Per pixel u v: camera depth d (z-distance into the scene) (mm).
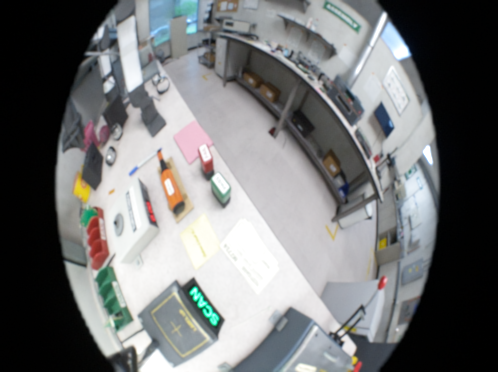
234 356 143
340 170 1326
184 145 297
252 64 1916
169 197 200
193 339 135
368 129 881
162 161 224
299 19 786
